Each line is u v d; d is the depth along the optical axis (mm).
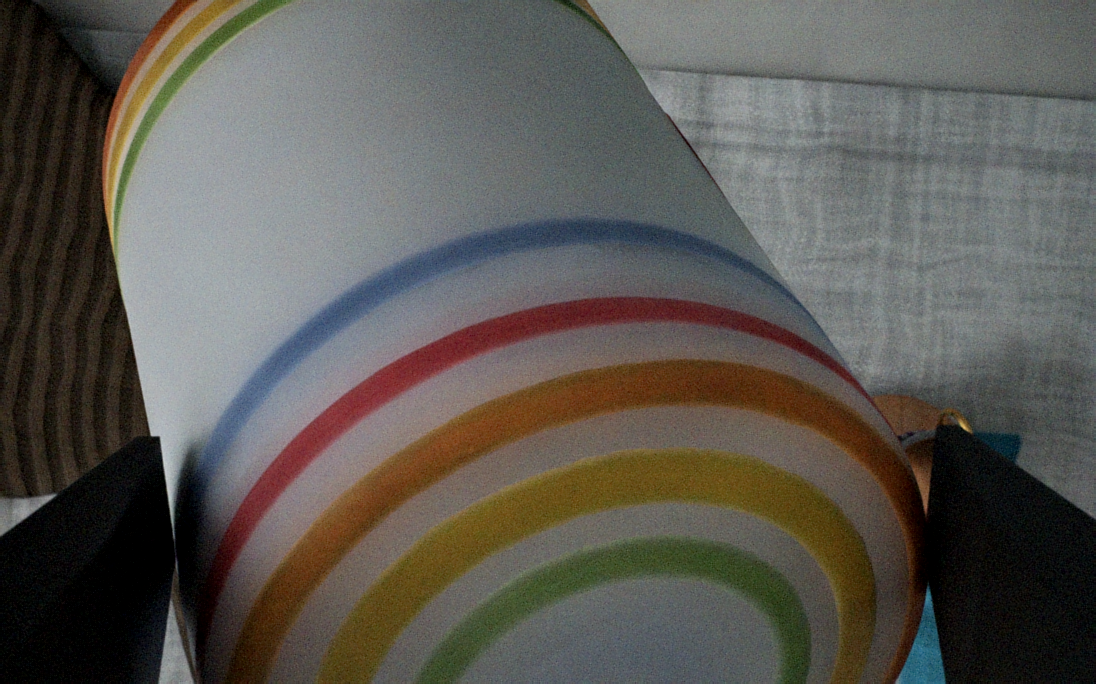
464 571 109
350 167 129
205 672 116
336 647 111
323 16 146
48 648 101
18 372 284
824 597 119
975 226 302
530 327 110
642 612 114
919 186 302
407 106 133
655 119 144
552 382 107
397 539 108
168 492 130
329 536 108
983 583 112
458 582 109
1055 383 305
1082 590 102
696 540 112
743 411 111
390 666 112
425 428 107
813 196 301
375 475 107
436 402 108
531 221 120
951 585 121
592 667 115
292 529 109
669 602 114
